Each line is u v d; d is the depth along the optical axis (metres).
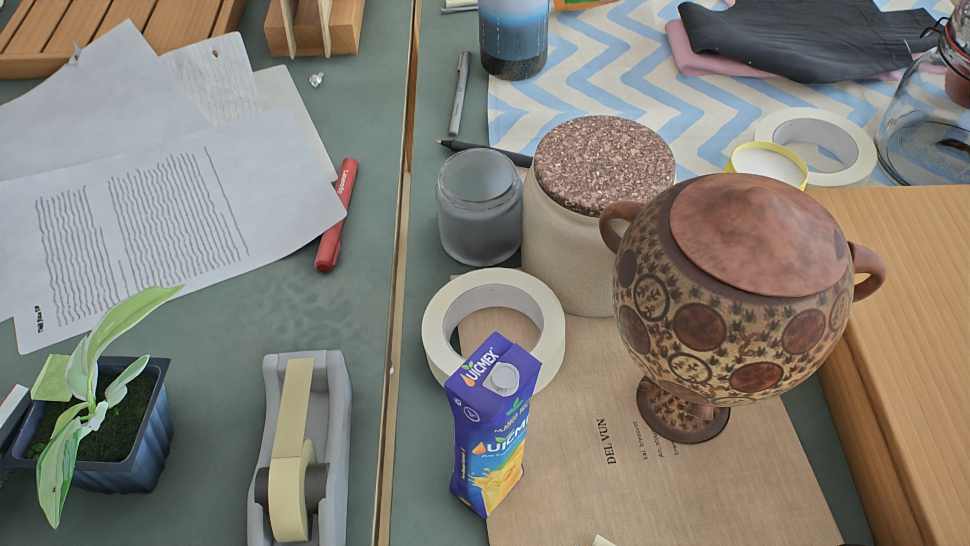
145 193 0.748
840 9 0.918
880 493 0.513
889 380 0.519
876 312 0.555
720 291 0.414
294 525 0.485
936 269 0.579
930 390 0.514
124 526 0.541
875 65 0.830
